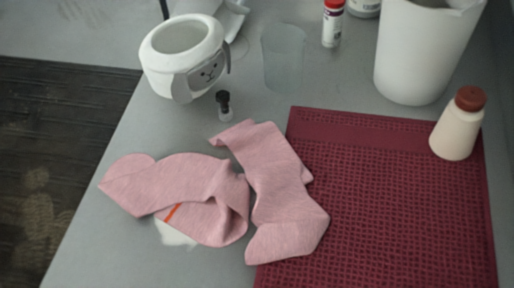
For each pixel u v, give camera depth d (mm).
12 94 2055
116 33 2272
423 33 635
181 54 695
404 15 631
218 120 764
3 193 1740
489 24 866
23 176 1783
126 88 2040
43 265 1557
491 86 776
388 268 595
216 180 658
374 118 745
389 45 691
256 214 641
